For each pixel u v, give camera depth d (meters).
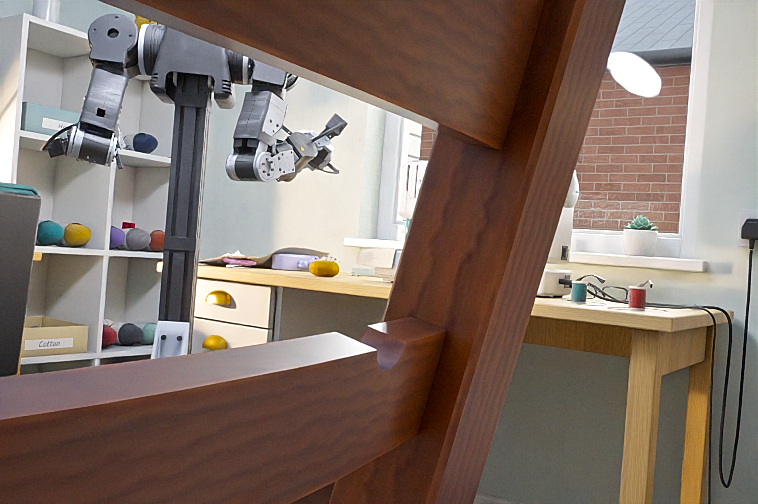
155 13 0.125
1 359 1.604
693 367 1.684
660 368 1.293
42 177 2.605
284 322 1.793
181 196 1.454
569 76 0.264
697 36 1.903
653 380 1.269
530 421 2.000
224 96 1.435
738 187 1.739
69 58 2.626
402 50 0.183
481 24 0.219
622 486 1.290
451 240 0.276
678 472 1.784
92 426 0.132
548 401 1.974
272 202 2.564
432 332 0.263
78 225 2.434
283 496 0.194
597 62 0.281
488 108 0.243
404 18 0.180
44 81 2.590
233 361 0.175
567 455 1.939
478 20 0.216
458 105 0.220
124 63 1.416
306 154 1.531
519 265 0.274
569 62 0.261
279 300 1.784
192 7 0.125
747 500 1.698
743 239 1.695
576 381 1.934
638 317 1.261
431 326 0.273
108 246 2.474
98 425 0.133
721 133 1.765
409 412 0.260
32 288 2.600
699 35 1.899
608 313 1.290
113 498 0.141
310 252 2.160
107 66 1.416
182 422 0.151
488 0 0.218
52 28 2.264
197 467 0.160
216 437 0.162
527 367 2.012
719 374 1.743
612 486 1.870
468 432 0.278
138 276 2.879
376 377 0.224
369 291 1.576
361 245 2.299
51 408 0.125
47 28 2.269
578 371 1.933
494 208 0.267
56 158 2.642
